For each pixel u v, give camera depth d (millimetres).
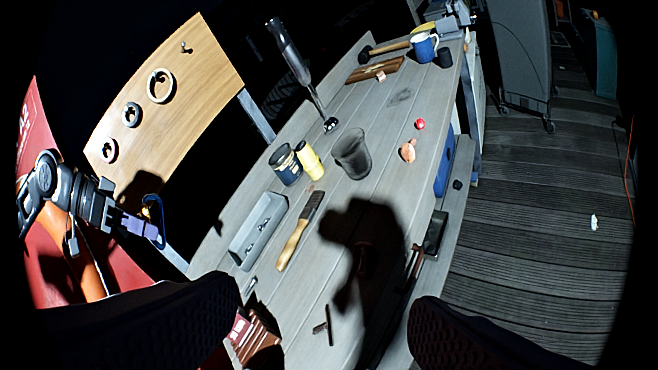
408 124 549
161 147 516
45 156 82
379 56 1026
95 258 325
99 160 361
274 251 549
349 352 285
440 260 838
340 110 859
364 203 474
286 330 374
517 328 573
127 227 250
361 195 495
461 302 860
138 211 468
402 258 358
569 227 569
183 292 52
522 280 682
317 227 514
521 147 1066
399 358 679
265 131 779
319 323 348
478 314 762
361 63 1069
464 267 958
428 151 449
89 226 317
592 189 484
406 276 461
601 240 325
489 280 819
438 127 473
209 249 652
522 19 708
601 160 449
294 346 341
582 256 425
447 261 813
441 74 602
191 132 582
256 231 657
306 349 325
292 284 444
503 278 768
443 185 1007
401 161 483
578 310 321
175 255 568
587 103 651
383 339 684
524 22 706
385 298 332
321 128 853
